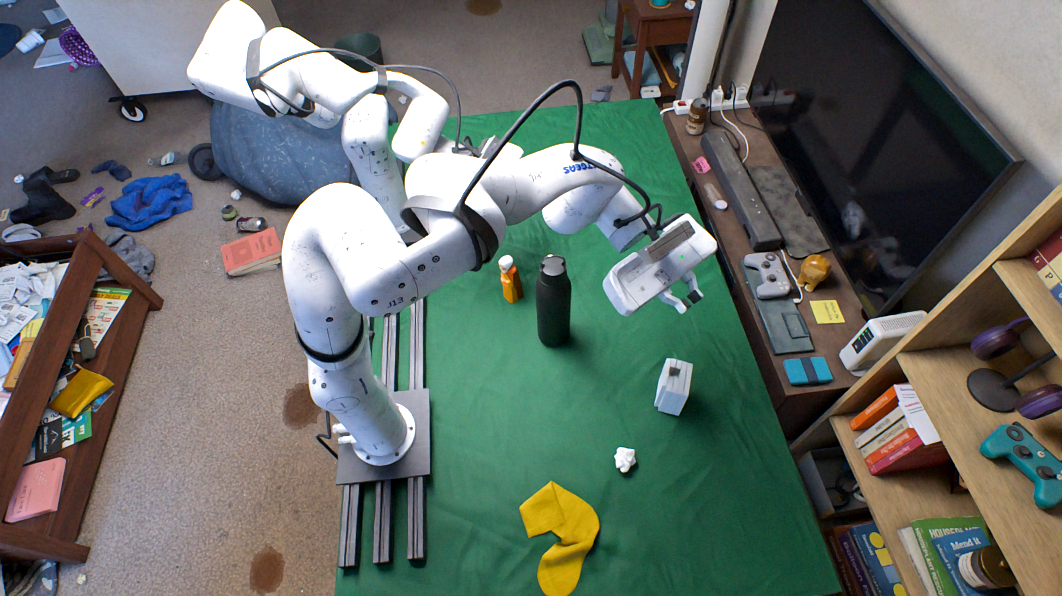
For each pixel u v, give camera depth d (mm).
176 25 2578
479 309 1276
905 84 1197
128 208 2502
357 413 870
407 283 590
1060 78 1057
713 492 1023
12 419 1523
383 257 580
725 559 957
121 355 2000
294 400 2002
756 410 1111
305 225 627
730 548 967
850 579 1494
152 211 2505
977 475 1033
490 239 609
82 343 1918
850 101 1391
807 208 1702
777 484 1027
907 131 1210
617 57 2877
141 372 2092
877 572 1395
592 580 947
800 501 1007
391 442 1012
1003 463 1043
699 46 2148
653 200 1452
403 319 1268
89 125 2993
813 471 1639
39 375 1633
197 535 1744
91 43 2610
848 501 1651
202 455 1896
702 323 1233
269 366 2088
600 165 726
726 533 981
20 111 3101
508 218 713
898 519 1326
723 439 1080
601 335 1225
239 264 2276
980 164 1033
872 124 1320
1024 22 1115
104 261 1977
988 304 1050
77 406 1764
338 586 955
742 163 1882
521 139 1610
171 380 2068
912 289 1541
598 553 971
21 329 1735
